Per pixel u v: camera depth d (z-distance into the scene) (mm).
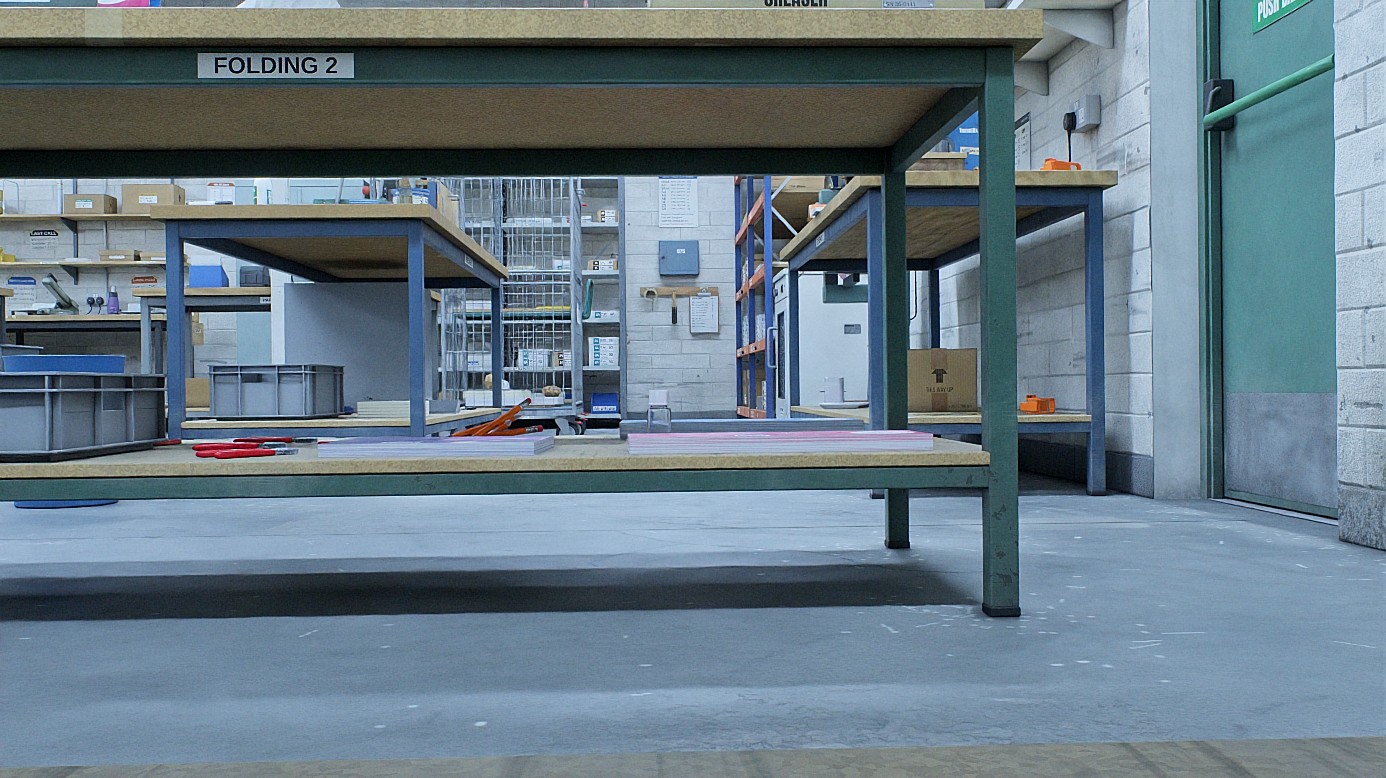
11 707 1239
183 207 3600
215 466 1616
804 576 2027
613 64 1638
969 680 1308
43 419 1647
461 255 4467
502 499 3476
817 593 1861
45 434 1647
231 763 310
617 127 2156
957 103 1850
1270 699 1217
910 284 6251
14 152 2300
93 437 1775
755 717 1172
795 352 5260
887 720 1156
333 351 4766
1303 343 2837
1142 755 309
